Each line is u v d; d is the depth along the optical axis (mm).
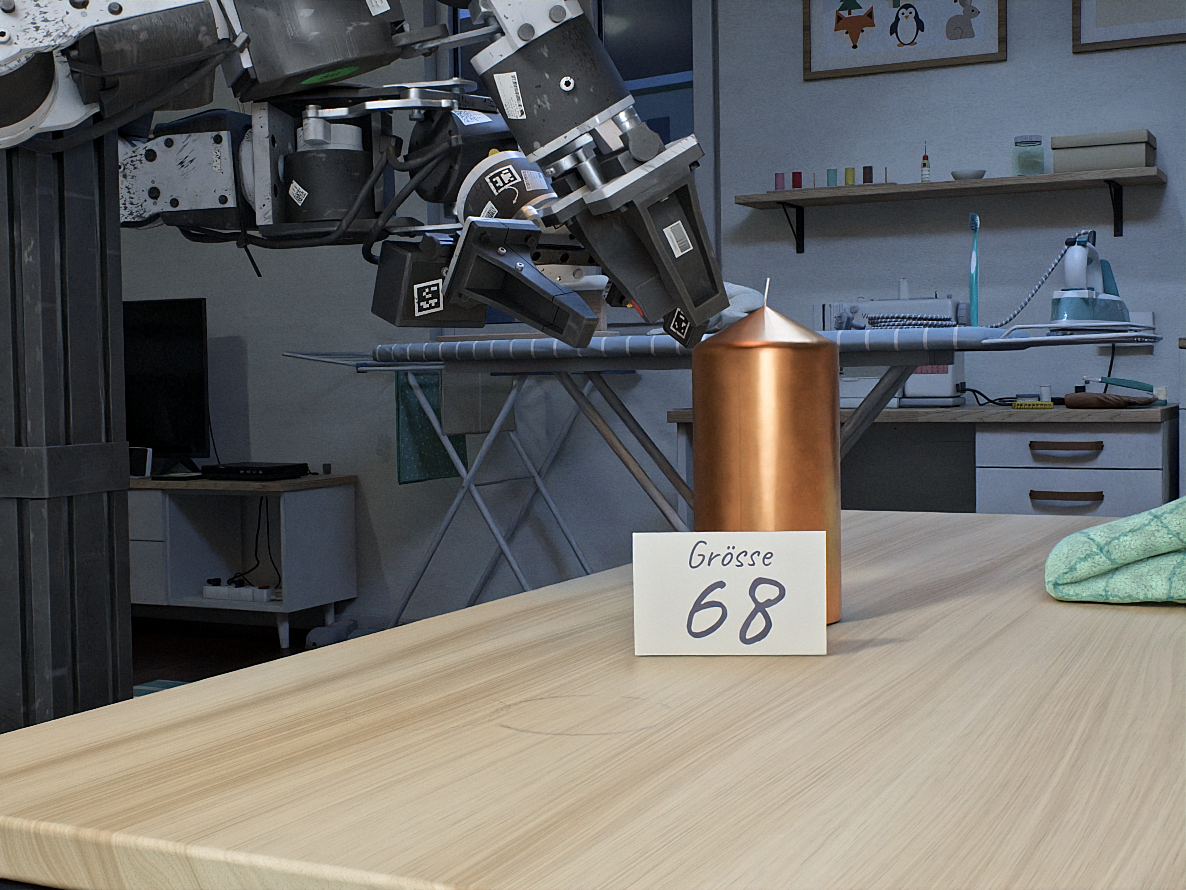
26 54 605
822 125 4394
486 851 395
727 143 4523
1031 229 4151
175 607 5502
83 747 514
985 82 4188
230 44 634
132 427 5286
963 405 4099
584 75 693
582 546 4788
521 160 890
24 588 785
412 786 459
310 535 4923
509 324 4944
